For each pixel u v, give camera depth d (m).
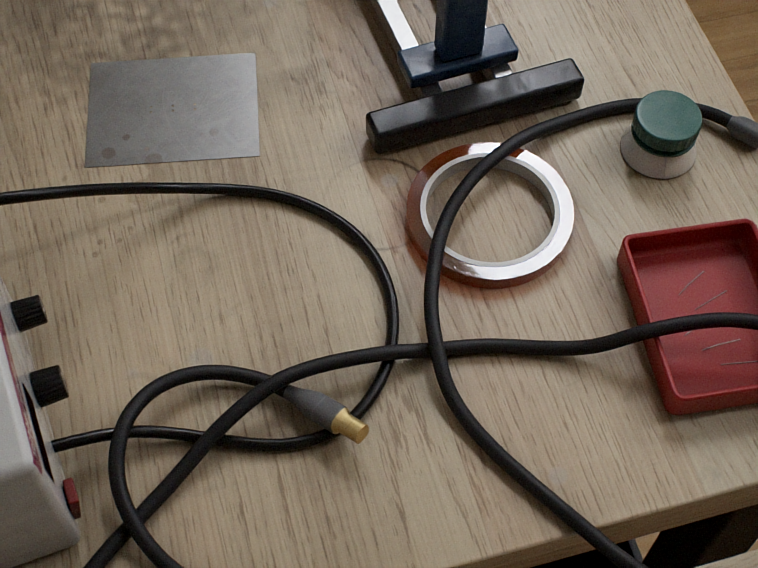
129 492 0.571
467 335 0.617
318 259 0.642
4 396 0.489
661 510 0.568
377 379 0.596
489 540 0.559
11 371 0.499
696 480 0.575
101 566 0.545
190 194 0.664
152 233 0.650
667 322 0.589
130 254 0.643
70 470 0.577
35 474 0.481
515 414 0.594
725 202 0.663
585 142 0.685
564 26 0.733
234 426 0.589
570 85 0.683
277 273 0.637
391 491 0.572
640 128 0.654
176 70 0.712
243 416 0.592
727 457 0.582
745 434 0.588
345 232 0.647
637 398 0.598
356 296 0.630
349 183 0.669
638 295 0.610
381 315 0.623
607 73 0.713
